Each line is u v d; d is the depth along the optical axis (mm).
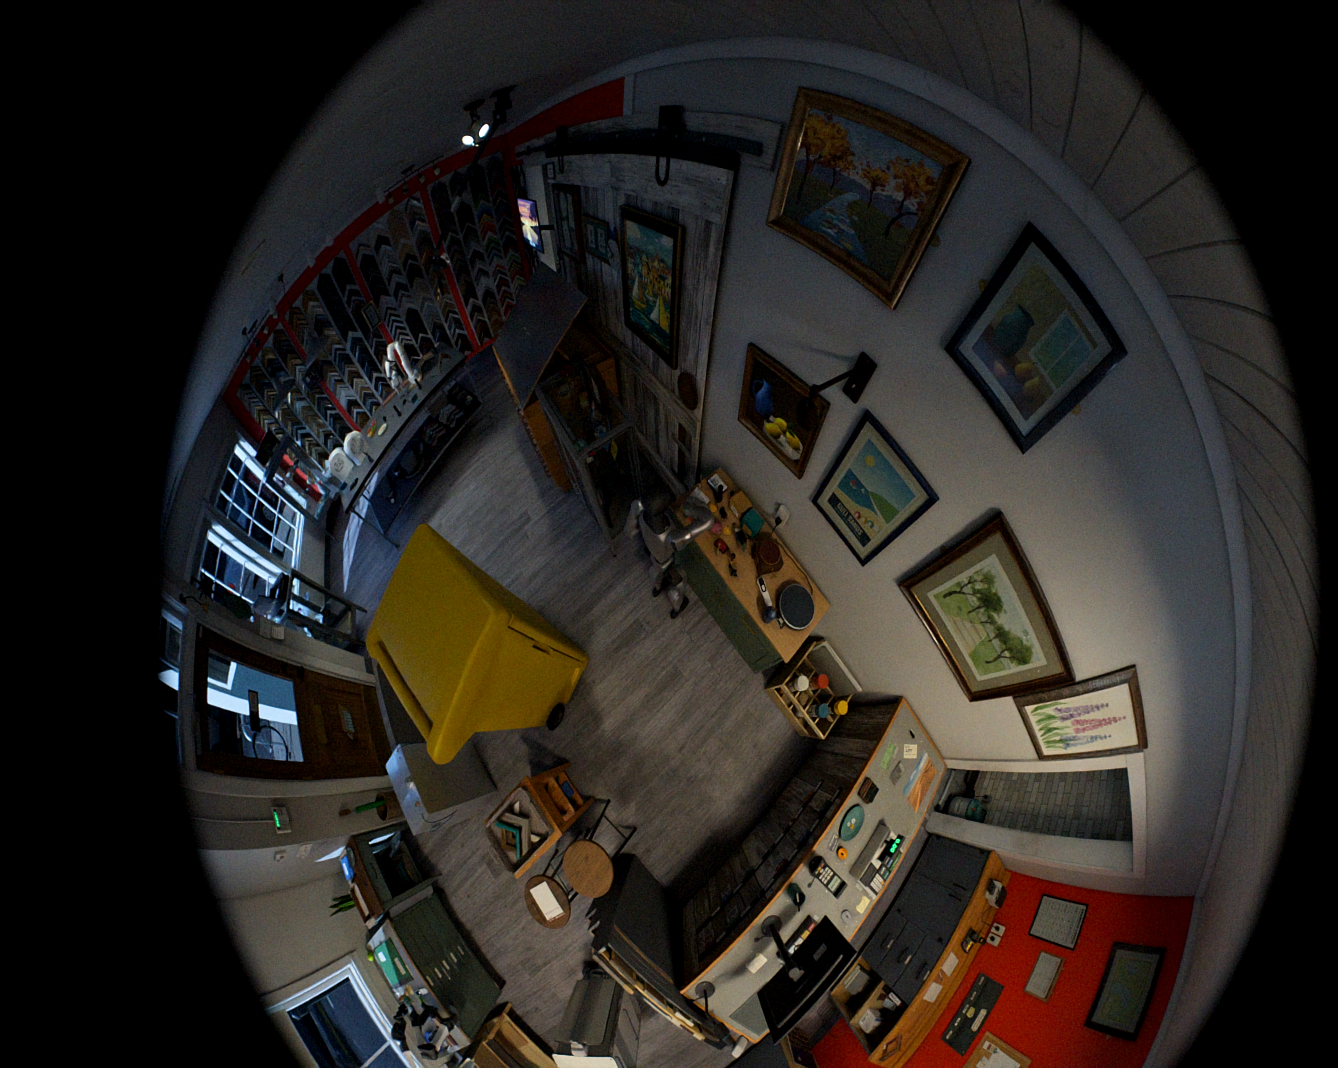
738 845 1946
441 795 1034
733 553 1614
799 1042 1237
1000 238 283
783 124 386
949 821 2034
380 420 1308
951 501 830
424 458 1919
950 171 248
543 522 2338
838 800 1429
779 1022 612
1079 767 643
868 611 1509
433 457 1953
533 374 1484
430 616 804
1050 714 744
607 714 2035
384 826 859
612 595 2307
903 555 1132
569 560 2302
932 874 1795
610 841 1750
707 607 2320
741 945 1018
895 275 542
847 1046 1110
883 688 1754
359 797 726
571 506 2445
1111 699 465
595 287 1606
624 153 658
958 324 510
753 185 607
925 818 2284
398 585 777
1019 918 975
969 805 2026
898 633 1396
